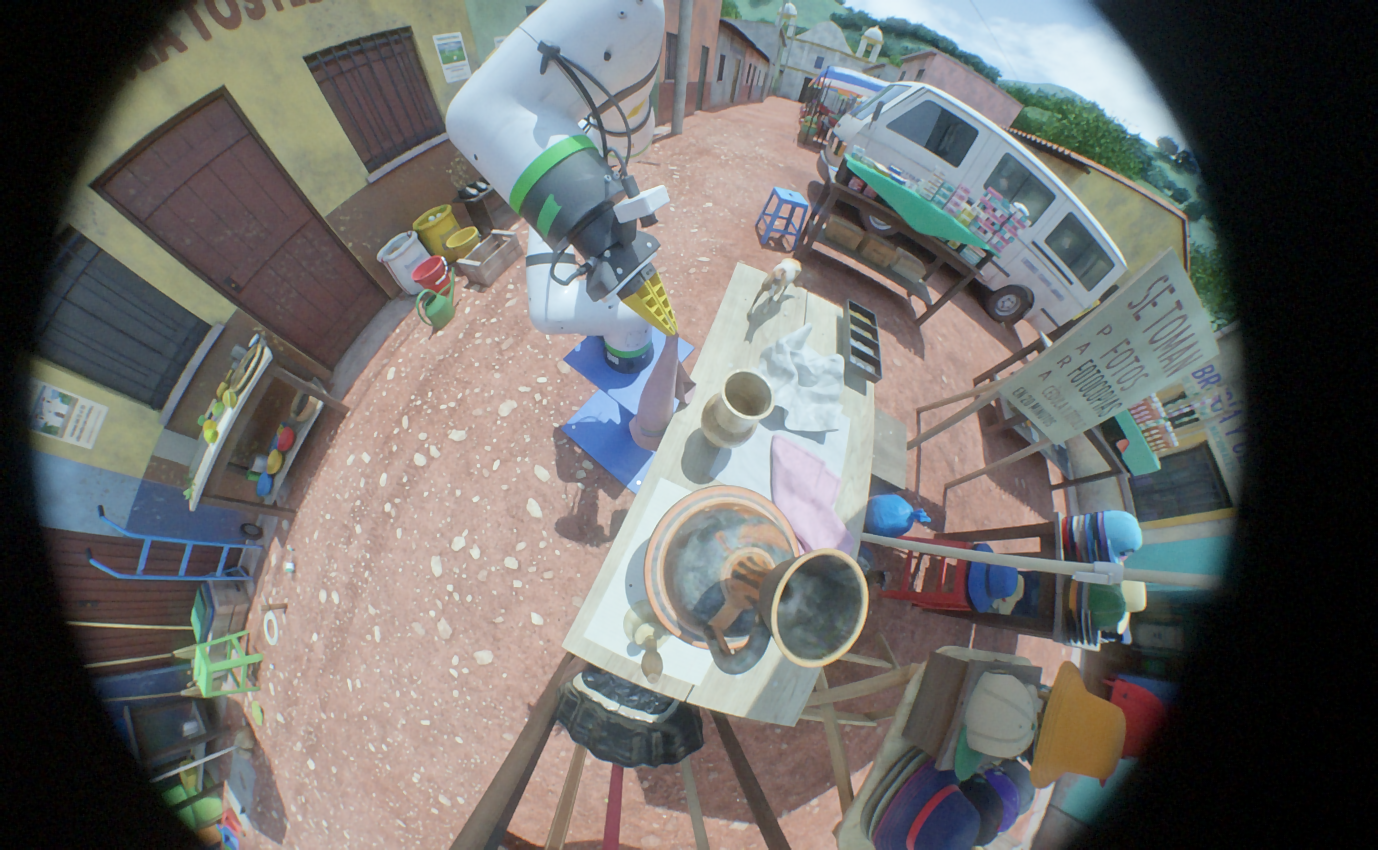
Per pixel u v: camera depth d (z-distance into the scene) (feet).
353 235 4.040
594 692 1.610
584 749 1.320
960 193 2.540
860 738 1.947
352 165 3.072
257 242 2.078
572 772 1.045
